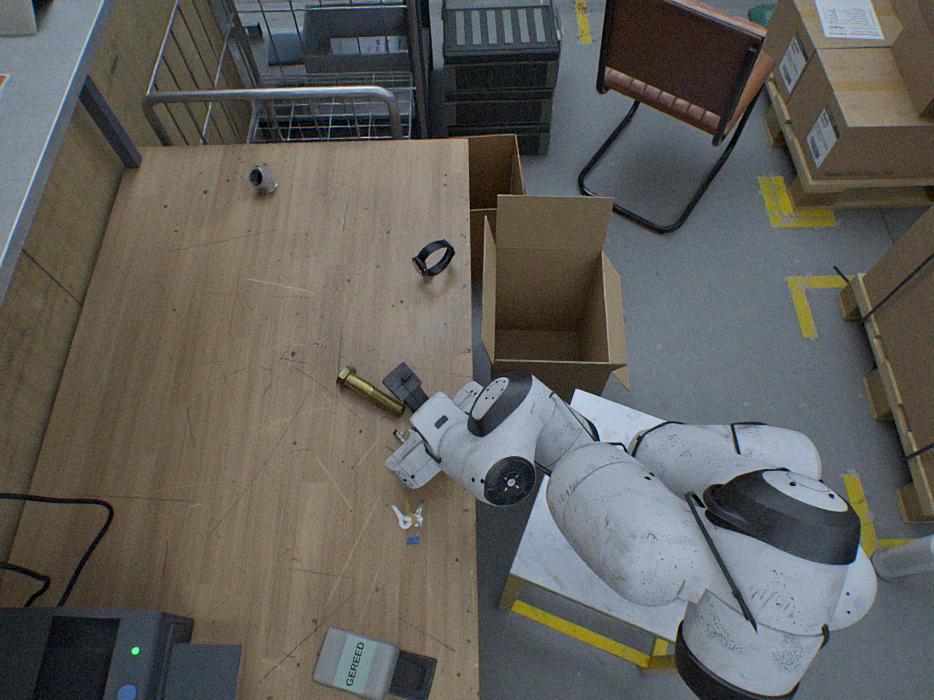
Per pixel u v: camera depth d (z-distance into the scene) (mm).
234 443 1084
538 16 2195
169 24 1473
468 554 995
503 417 821
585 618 1780
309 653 935
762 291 2254
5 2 783
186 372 1146
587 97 2704
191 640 945
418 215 1299
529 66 2171
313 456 1071
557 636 1760
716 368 2121
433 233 1277
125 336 1182
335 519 1023
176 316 1200
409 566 988
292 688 914
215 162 1374
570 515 608
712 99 1876
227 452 1077
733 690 518
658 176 2501
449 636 942
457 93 2275
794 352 2143
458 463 838
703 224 2391
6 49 788
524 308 2066
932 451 1771
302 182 1344
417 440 1001
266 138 2628
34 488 1053
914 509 1830
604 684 1704
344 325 1185
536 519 1161
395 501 1035
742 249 2337
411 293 1214
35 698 797
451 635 943
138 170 1368
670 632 1072
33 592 978
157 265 1254
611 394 2085
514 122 2401
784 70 2453
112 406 1119
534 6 2223
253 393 1125
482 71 2185
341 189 1333
